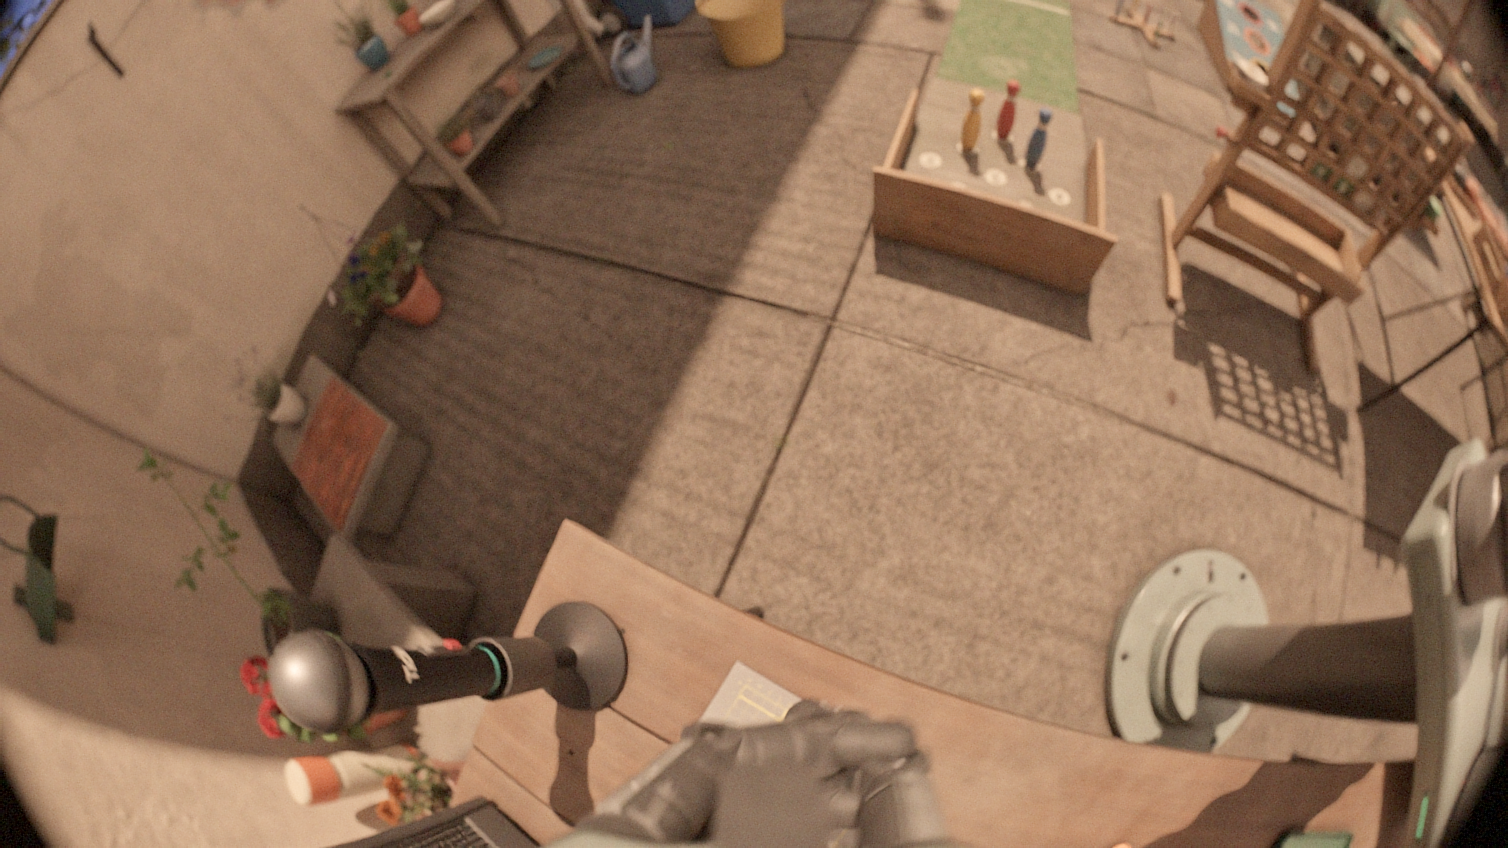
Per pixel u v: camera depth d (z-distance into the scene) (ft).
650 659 1.276
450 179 4.971
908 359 4.032
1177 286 3.571
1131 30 5.356
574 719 1.236
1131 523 3.097
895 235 4.449
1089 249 3.362
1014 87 3.929
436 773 1.643
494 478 4.410
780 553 3.648
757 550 3.695
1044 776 0.920
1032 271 3.957
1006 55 5.374
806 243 4.700
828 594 3.456
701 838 0.295
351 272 4.538
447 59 5.273
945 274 4.270
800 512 3.738
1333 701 0.879
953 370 3.912
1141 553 2.987
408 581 3.212
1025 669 2.909
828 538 3.619
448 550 4.214
